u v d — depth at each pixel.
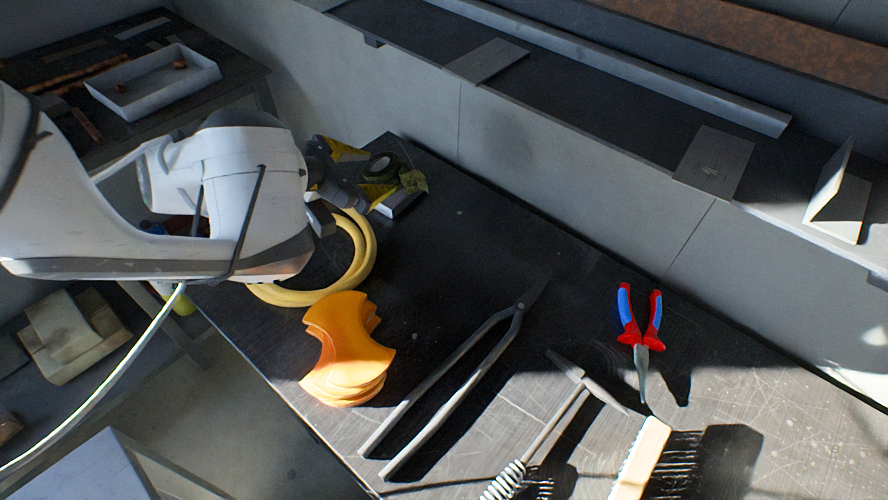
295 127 1.350
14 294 1.479
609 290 0.733
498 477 0.536
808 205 0.381
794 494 0.548
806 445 0.584
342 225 0.797
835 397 0.626
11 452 1.227
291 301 0.681
